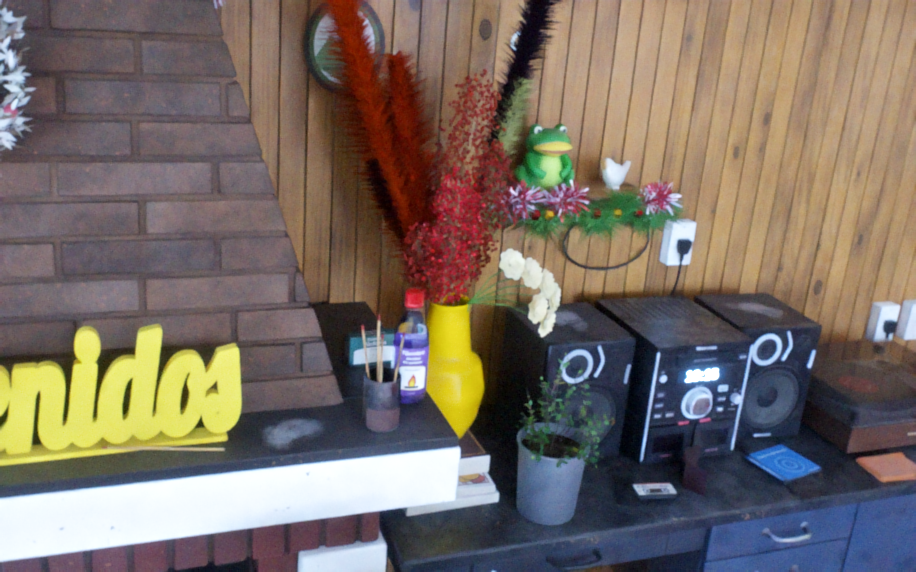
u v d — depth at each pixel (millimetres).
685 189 2414
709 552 2070
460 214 1894
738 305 2359
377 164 1880
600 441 2156
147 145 1500
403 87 1813
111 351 1546
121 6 1447
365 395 1606
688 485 2083
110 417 1477
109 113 1471
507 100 1937
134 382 1471
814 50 2404
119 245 1513
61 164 1461
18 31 1369
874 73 2494
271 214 1589
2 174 1435
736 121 2397
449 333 1962
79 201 1485
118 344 1541
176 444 1520
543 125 2216
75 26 1430
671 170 2380
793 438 2356
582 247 2368
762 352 2235
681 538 2044
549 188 2140
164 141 1508
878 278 2752
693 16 2253
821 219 2604
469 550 1811
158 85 1488
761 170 2478
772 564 2155
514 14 2099
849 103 2501
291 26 1943
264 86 1965
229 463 1491
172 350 1580
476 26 2078
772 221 2546
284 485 1534
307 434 1591
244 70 1941
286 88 1982
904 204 2688
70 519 1427
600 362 2081
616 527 1923
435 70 2080
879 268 2743
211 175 1544
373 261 2185
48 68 1428
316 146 2047
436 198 1957
